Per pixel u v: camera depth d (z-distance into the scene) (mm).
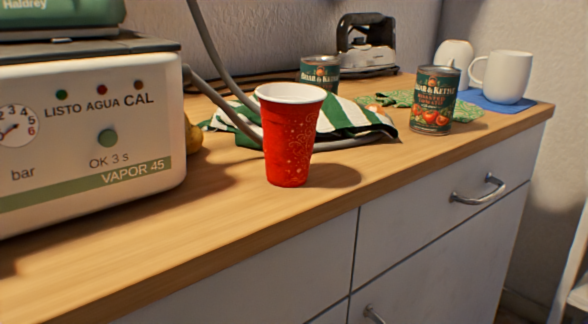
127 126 443
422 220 730
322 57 804
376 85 1066
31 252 402
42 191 407
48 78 383
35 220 411
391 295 735
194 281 418
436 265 825
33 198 404
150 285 385
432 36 1617
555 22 1359
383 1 1374
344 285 624
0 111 366
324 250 566
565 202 1456
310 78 759
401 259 721
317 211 514
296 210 493
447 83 712
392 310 754
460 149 721
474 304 1048
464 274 940
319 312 601
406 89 1043
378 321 676
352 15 1055
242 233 446
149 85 446
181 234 439
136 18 883
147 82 443
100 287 364
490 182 854
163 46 457
